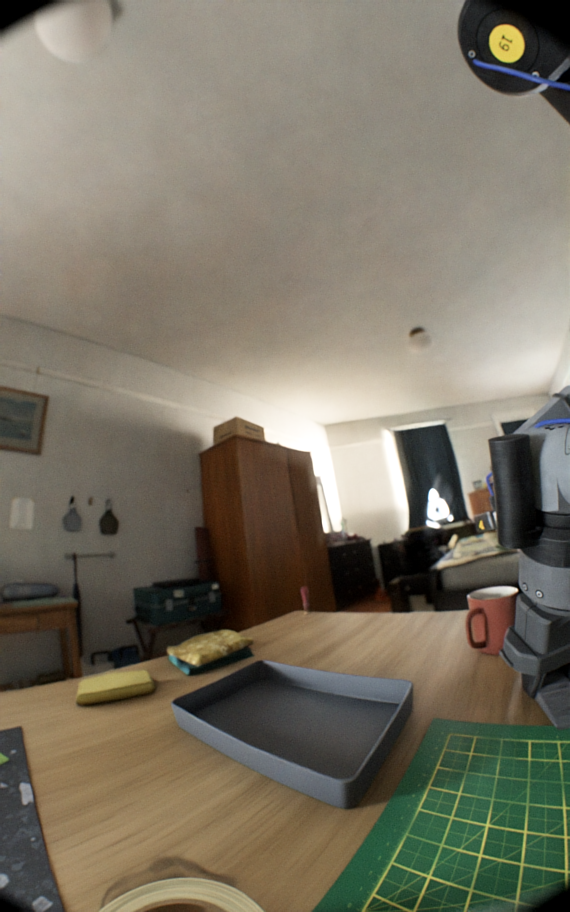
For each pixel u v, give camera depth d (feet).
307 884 0.296
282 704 1.079
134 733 0.877
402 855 0.322
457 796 0.435
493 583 5.584
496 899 0.173
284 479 9.284
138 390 8.376
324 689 1.152
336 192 4.480
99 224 4.345
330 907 0.238
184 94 2.564
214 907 0.209
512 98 2.342
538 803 0.326
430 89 2.519
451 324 8.685
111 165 3.352
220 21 1.685
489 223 4.915
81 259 4.966
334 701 1.046
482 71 0.369
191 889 0.240
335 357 10.269
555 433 0.587
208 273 6.147
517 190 3.995
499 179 3.851
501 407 15.211
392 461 15.495
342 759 0.678
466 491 14.418
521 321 8.393
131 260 5.353
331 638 1.910
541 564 0.619
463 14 0.251
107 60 1.856
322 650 1.706
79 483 6.426
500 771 0.461
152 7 1.374
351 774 0.605
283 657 1.674
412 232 5.372
